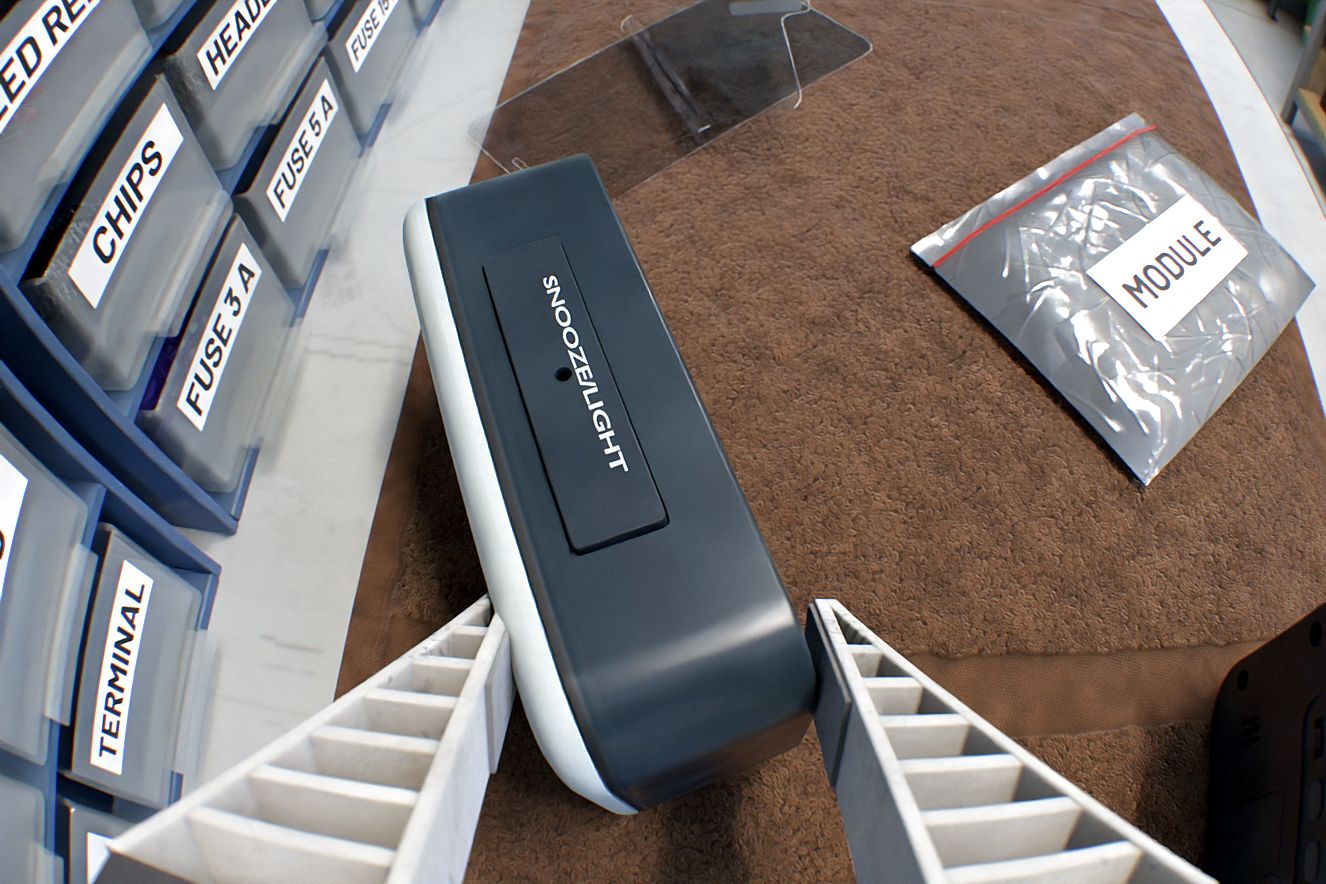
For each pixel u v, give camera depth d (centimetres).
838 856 17.7
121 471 19.9
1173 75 30.4
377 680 11.3
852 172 27.7
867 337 24.4
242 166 22.1
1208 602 19.7
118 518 19.1
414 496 22.9
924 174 27.5
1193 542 20.6
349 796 8.7
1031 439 22.5
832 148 28.3
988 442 22.6
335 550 22.7
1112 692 18.9
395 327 26.2
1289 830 12.3
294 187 25.1
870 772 10.4
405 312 26.5
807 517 21.9
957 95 29.5
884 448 22.7
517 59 32.0
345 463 24.0
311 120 25.5
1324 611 13.2
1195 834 16.6
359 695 10.8
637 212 27.3
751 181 27.7
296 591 22.1
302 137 25.1
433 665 11.9
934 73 30.2
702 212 27.1
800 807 18.4
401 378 25.3
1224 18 173.1
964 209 26.7
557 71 31.4
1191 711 18.3
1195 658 19.0
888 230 26.4
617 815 18.6
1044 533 21.2
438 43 33.8
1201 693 18.5
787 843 18.0
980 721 11.0
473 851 18.2
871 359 24.1
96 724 15.8
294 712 20.4
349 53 27.4
